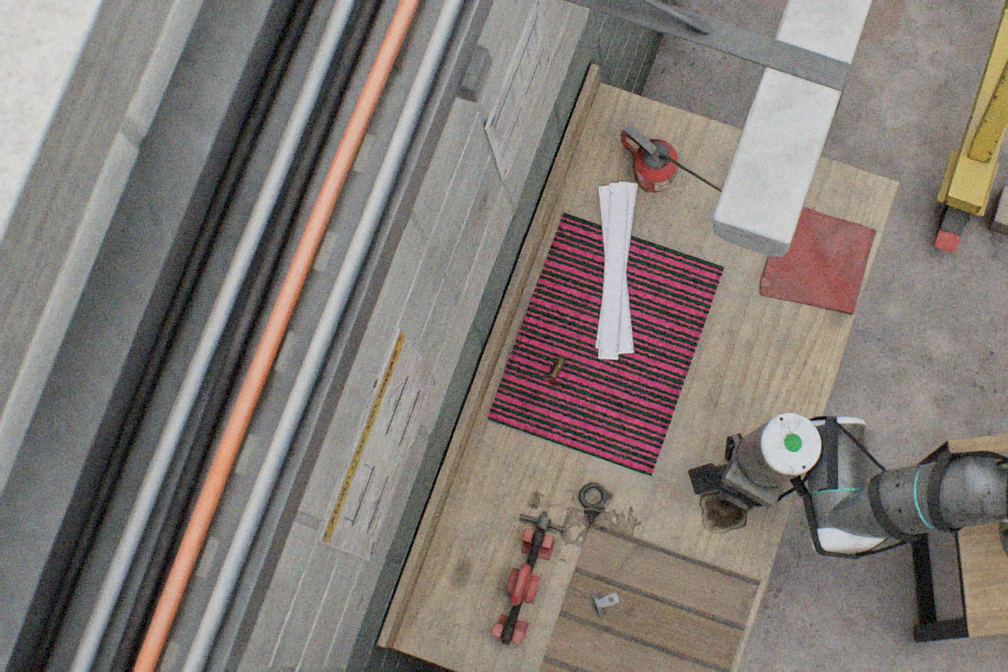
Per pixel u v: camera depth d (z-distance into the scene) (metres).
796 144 1.835
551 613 3.254
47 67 1.160
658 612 3.249
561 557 3.277
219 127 1.328
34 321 1.233
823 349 3.355
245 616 1.275
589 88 3.370
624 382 3.342
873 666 4.098
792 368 3.348
